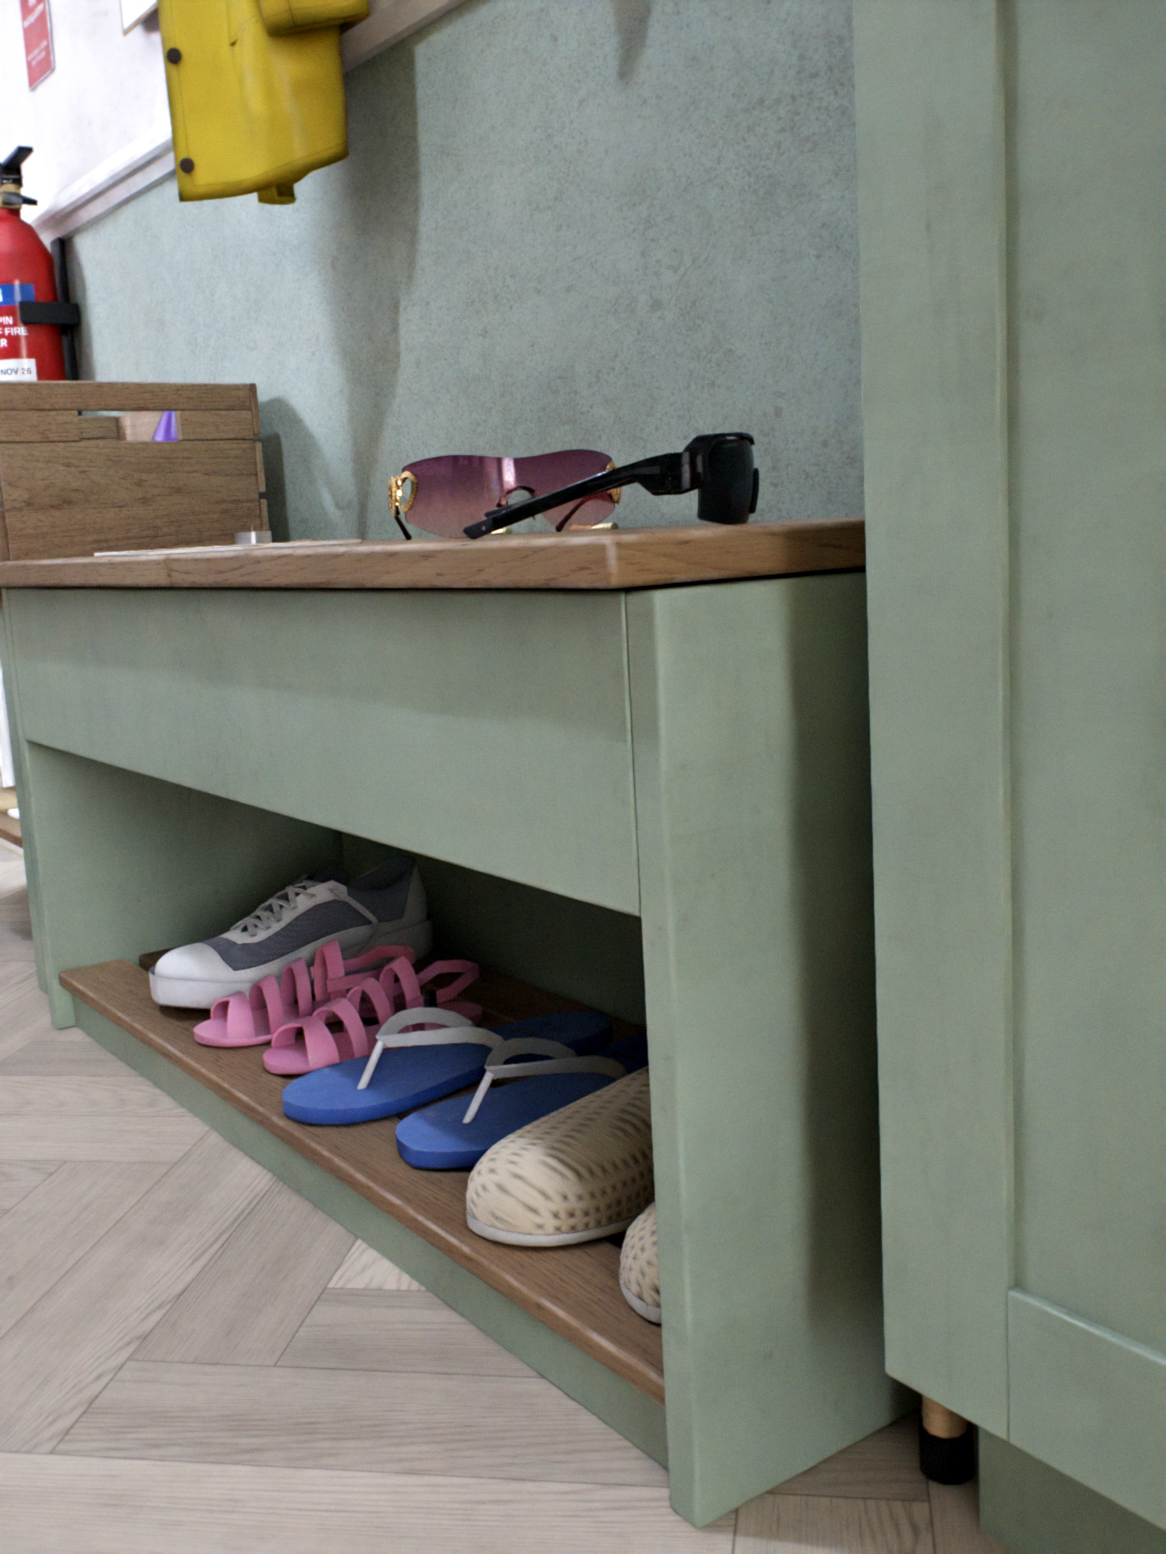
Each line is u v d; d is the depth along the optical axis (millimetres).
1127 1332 544
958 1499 717
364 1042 1172
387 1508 734
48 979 1495
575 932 1304
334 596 874
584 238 1219
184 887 1556
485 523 811
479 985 1365
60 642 1311
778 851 690
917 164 541
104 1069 1377
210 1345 892
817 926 709
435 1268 928
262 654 967
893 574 577
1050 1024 552
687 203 1114
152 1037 1276
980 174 520
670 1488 718
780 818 689
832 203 999
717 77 1070
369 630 844
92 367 2194
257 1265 988
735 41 1051
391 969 1236
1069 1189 556
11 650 1439
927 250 543
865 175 561
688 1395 695
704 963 671
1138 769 508
